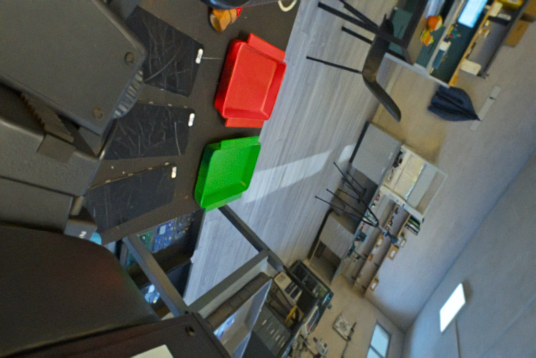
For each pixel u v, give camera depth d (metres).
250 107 0.575
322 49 2.398
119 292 0.103
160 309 0.966
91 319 0.083
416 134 5.398
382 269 6.133
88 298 0.088
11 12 0.088
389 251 5.766
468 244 5.120
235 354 0.876
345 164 5.477
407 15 3.460
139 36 0.319
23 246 0.087
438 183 5.290
